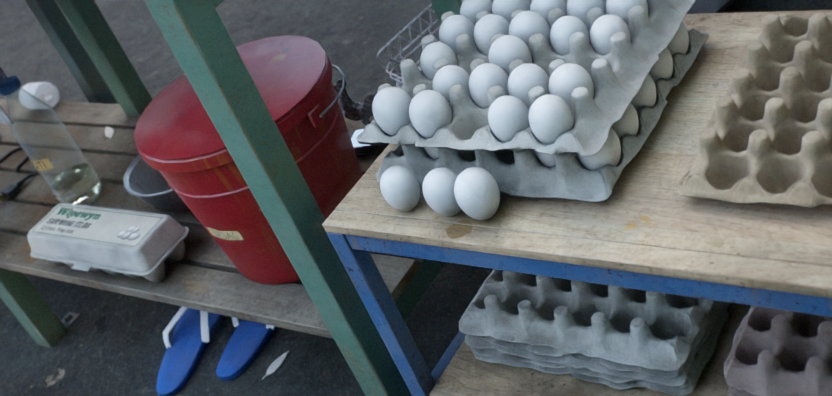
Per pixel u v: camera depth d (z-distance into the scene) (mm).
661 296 1187
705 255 935
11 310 1924
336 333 1340
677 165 1048
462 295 1665
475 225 1088
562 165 1042
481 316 1301
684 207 995
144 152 1361
